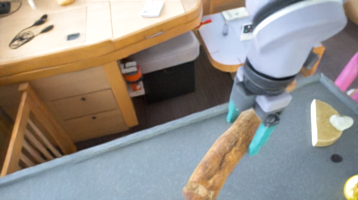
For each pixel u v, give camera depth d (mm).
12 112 1452
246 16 1995
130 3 1498
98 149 677
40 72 1267
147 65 1642
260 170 617
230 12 2031
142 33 1312
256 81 328
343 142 647
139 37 1318
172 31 1401
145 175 634
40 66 1242
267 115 357
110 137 1830
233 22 1963
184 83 1933
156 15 1367
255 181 601
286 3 246
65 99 1467
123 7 1474
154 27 1325
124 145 694
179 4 1443
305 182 589
